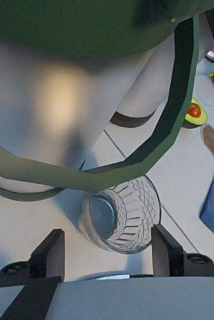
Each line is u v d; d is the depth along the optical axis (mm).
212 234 341
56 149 127
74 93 80
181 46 131
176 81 129
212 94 506
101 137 325
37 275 87
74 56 63
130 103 296
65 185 69
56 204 258
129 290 51
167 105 128
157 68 237
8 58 61
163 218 314
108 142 327
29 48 58
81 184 73
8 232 227
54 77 69
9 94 75
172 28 78
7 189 211
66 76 70
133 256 273
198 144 414
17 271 83
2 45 57
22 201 239
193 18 123
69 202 266
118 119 328
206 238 333
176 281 56
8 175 57
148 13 57
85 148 158
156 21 62
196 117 379
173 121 115
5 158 57
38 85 72
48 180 65
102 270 251
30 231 236
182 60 129
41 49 59
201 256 88
